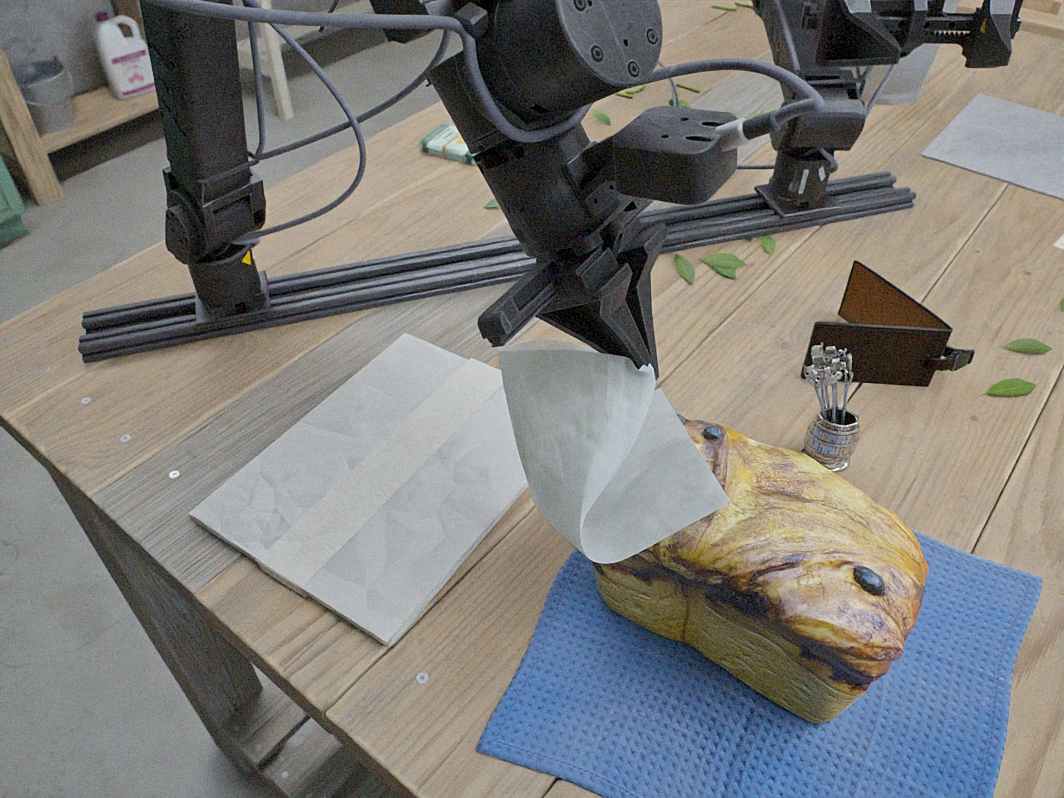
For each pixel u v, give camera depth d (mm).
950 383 756
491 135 403
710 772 503
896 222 955
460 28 362
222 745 1363
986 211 973
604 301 426
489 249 886
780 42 914
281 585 606
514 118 386
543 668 554
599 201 419
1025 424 717
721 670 552
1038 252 909
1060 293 854
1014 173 1032
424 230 950
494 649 567
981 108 1169
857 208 949
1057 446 697
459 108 403
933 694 537
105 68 2919
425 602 585
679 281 874
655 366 476
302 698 551
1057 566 609
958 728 519
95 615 1617
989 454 692
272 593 601
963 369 769
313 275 857
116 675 1524
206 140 649
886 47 589
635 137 373
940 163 1057
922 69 1150
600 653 562
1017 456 691
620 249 452
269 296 848
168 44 582
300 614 588
